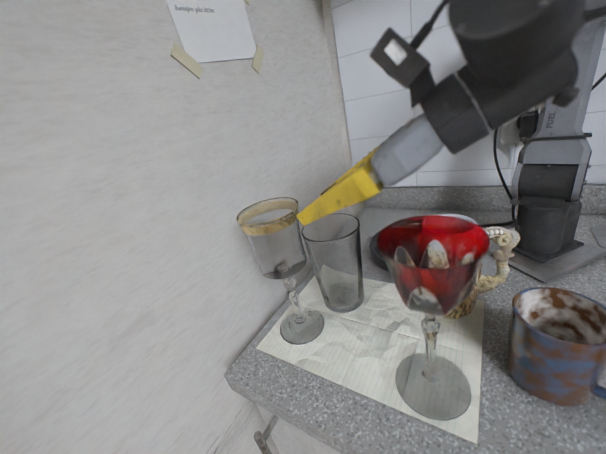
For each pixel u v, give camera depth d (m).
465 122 0.202
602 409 0.267
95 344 0.301
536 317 0.312
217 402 0.453
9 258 0.241
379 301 0.458
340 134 0.760
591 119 0.494
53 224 0.264
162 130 0.346
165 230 0.358
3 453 0.246
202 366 0.423
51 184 0.261
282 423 0.423
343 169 0.791
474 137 0.211
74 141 0.273
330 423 0.307
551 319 0.307
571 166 0.394
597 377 0.250
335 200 0.250
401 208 0.756
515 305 0.283
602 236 0.482
